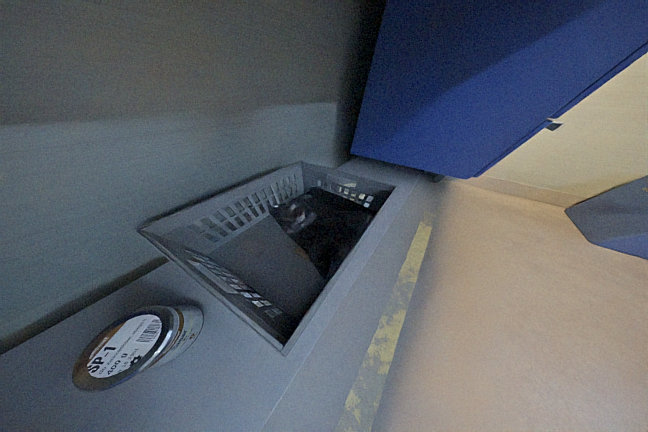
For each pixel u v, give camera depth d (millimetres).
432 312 427
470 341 381
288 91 396
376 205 407
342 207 475
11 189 190
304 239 372
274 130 434
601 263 576
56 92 176
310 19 335
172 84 239
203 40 237
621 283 516
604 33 258
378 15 476
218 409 186
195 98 269
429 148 523
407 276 506
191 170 332
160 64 220
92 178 234
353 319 407
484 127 416
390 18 359
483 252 594
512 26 293
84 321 246
